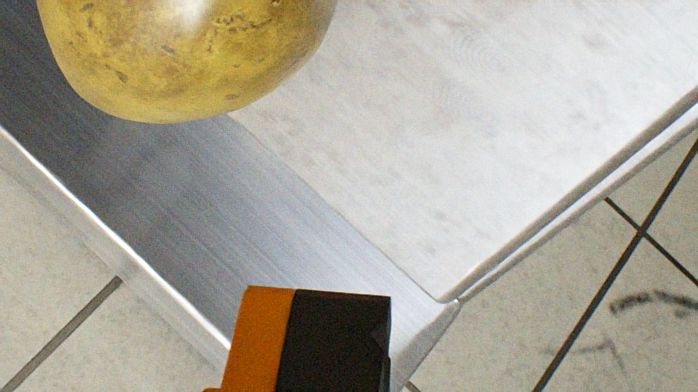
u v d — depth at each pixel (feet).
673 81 1.122
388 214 1.386
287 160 1.425
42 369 1.691
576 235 2.128
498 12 1.182
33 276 1.747
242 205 1.777
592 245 2.131
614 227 2.167
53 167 1.698
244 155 1.816
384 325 0.477
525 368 1.969
